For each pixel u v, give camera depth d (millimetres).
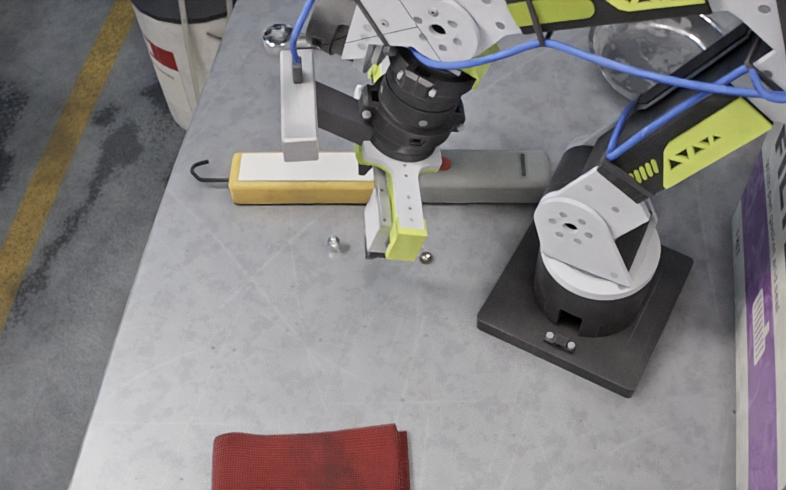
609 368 774
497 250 858
